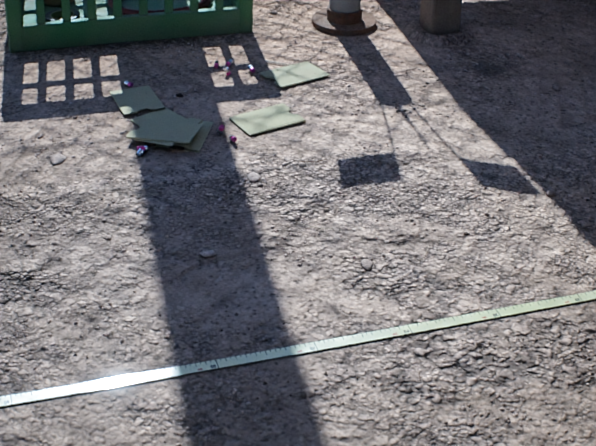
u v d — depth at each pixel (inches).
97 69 61.36
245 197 49.20
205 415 36.47
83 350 39.27
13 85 59.33
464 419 36.60
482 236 46.87
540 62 64.21
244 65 62.21
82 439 35.16
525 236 46.97
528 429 36.17
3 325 40.34
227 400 37.18
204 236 46.26
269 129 54.84
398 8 71.39
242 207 48.43
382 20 69.25
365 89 59.76
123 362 38.77
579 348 40.12
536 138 55.27
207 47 64.47
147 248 45.33
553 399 37.55
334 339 40.22
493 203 49.37
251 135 54.52
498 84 61.05
